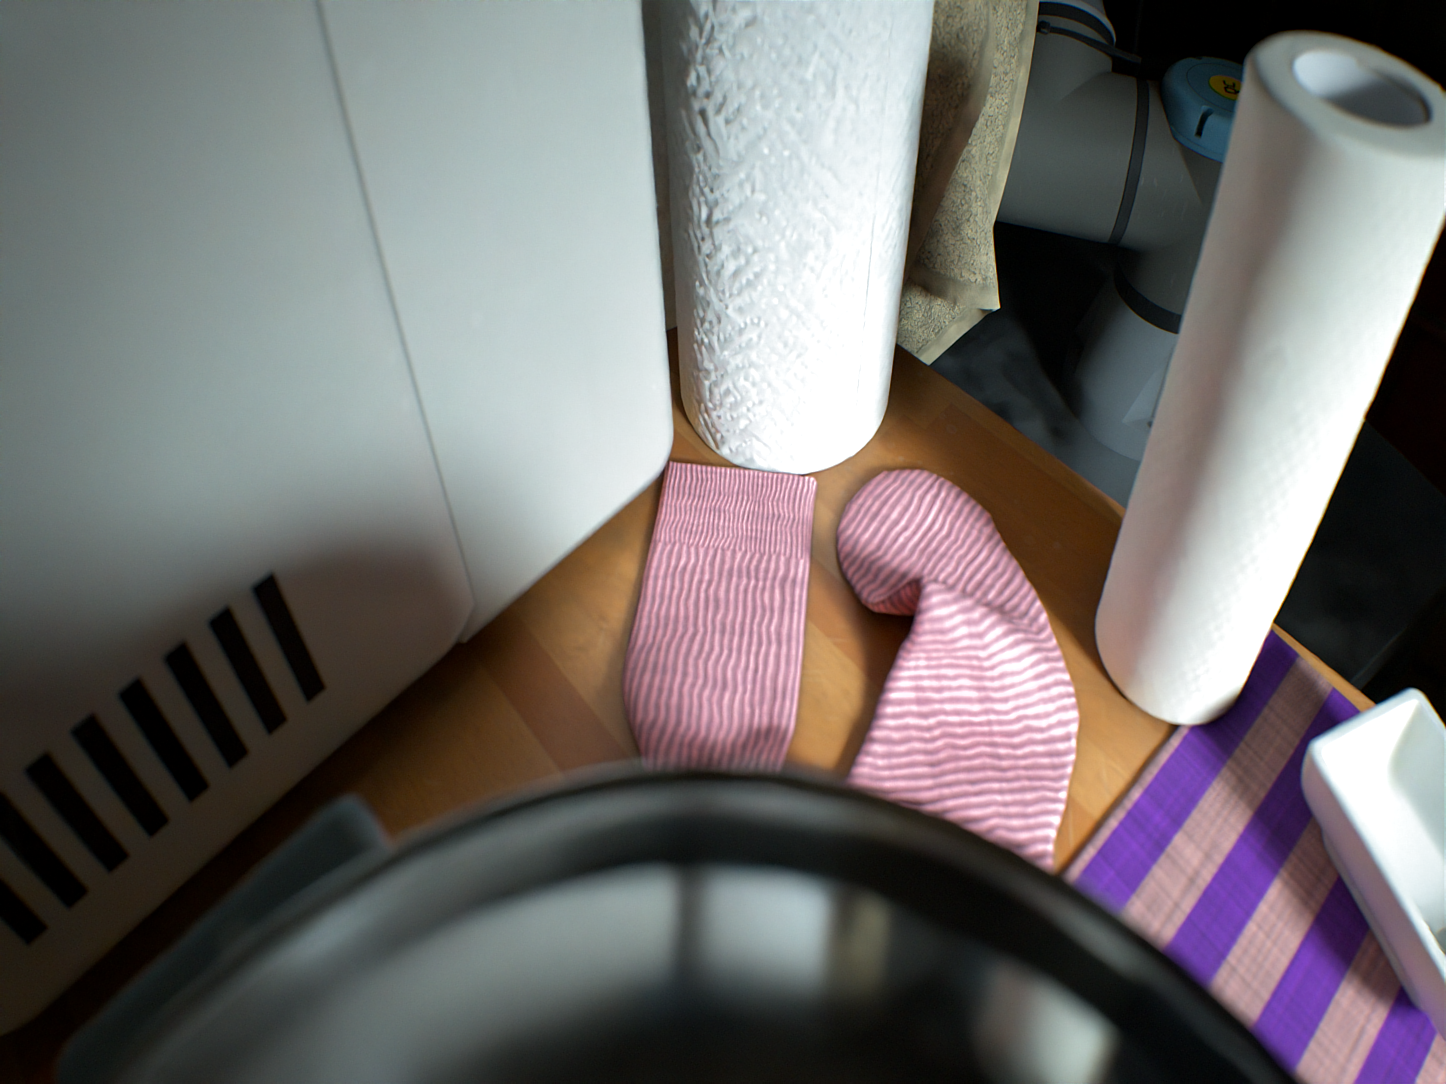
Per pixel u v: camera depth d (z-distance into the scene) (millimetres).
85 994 301
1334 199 225
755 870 133
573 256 321
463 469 325
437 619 342
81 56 179
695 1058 100
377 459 290
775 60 319
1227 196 258
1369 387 259
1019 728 353
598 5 283
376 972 123
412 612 331
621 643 387
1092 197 570
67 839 257
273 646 290
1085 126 557
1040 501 429
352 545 297
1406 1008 288
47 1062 287
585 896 128
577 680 376
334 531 289
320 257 246
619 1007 106
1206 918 311
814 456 435
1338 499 630
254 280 234
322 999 122
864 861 134
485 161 277
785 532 414
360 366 271
